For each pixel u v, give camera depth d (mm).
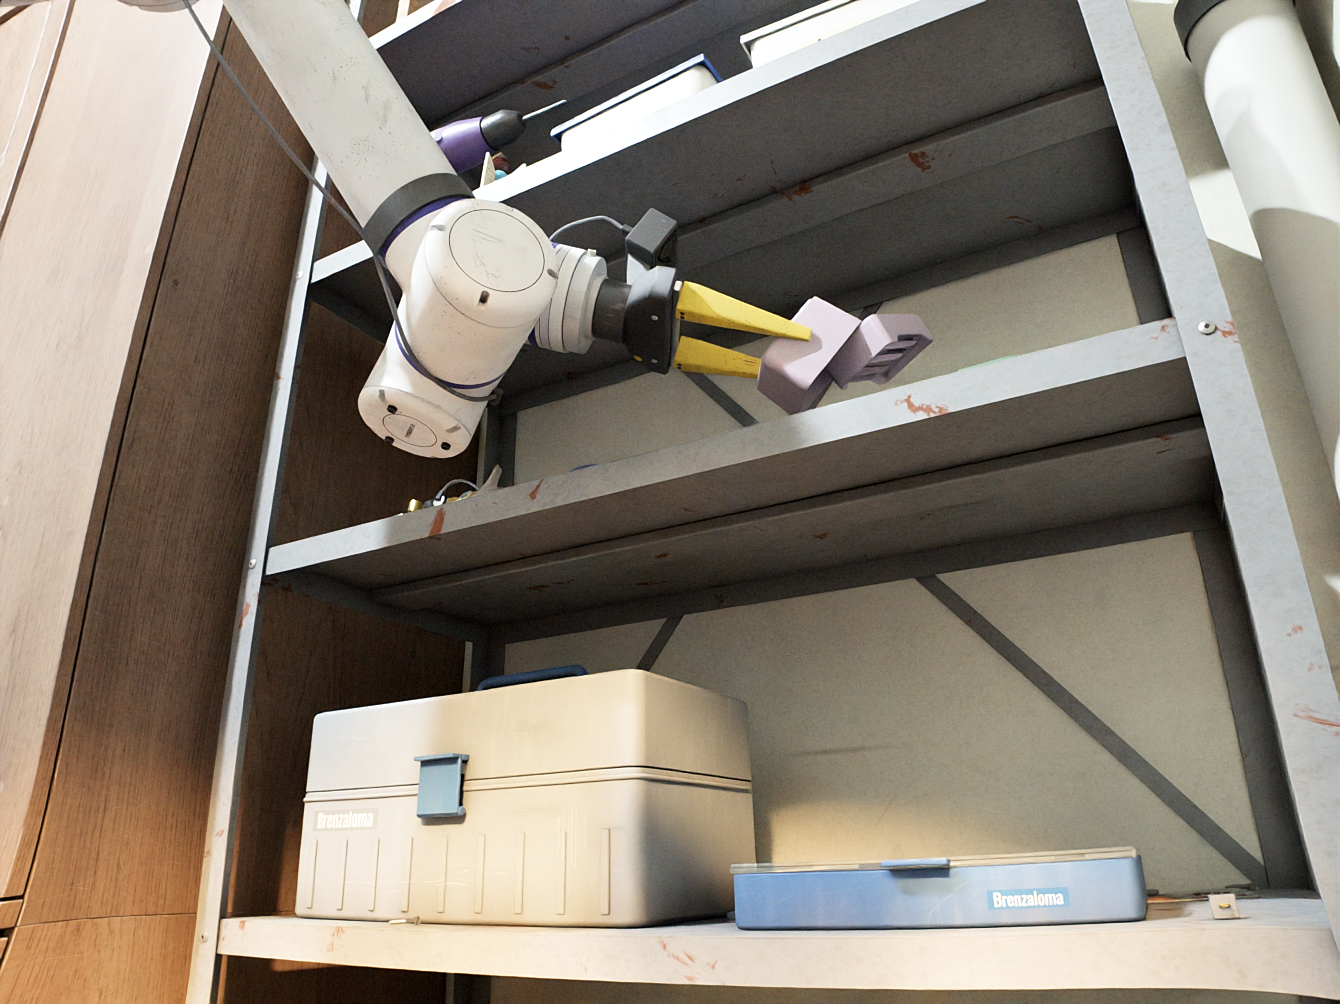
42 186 1242
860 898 603
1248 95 894
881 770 963
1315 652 479
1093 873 547
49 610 835
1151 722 856
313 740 914
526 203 999
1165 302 975
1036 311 1049
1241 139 897
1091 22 676
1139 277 998
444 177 688
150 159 1082
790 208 997
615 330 850
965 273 1100
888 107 884
